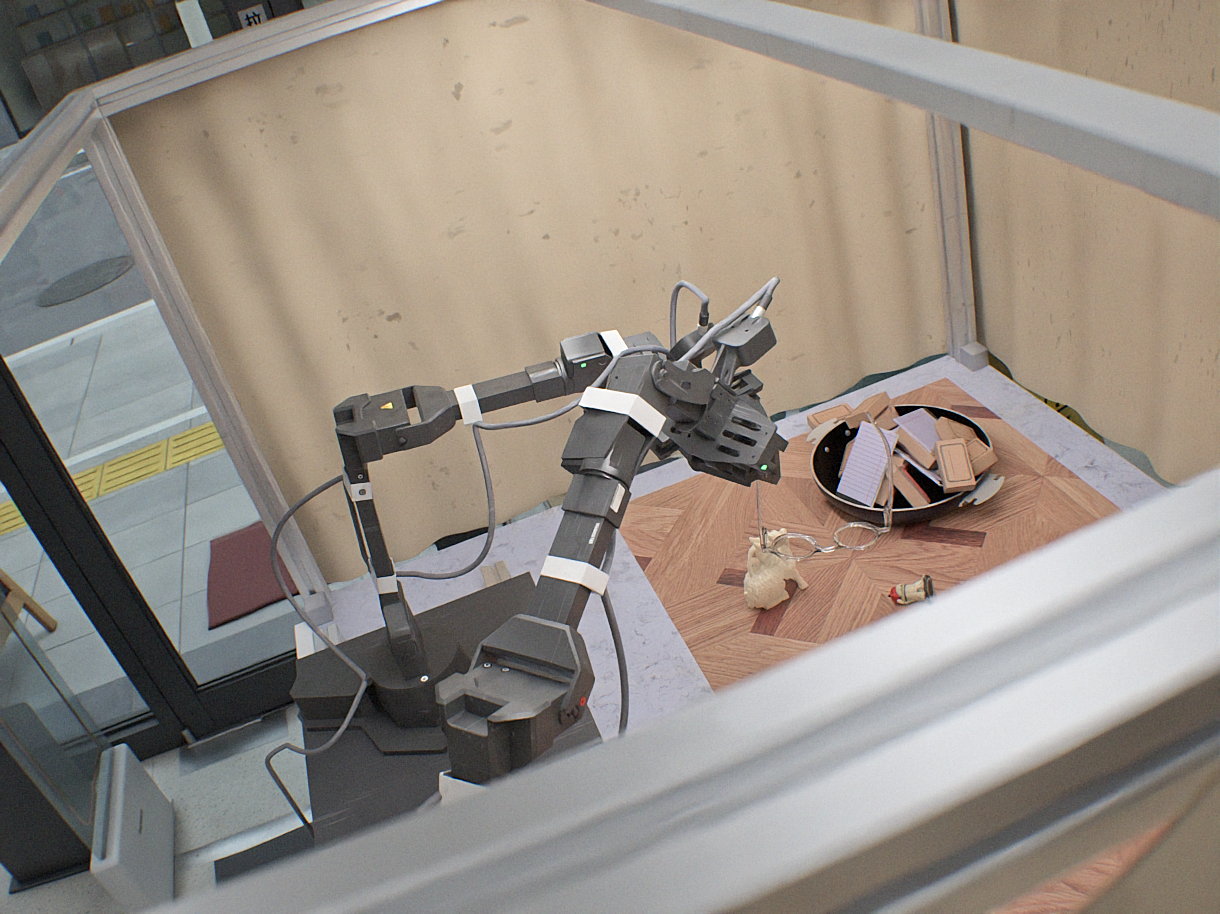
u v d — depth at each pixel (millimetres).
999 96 352
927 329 1886
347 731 1399
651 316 1719
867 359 1895
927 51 418
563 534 885
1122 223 1371
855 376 1891
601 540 875
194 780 2582
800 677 178
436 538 1806
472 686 814
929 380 1849
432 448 1714
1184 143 285
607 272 1649
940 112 391
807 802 156
